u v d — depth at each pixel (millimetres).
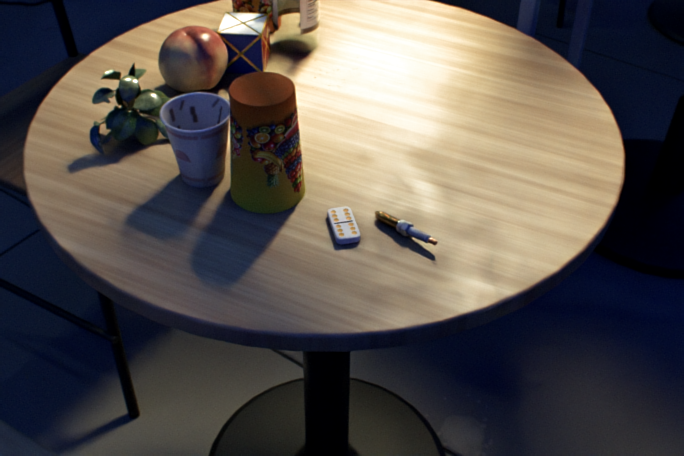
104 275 828
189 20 1225
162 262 843
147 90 994
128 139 1001
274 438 1539
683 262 1891
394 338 784
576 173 961
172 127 875
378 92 1085
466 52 1164
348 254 855
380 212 890
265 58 1116
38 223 901
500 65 1139
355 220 895
